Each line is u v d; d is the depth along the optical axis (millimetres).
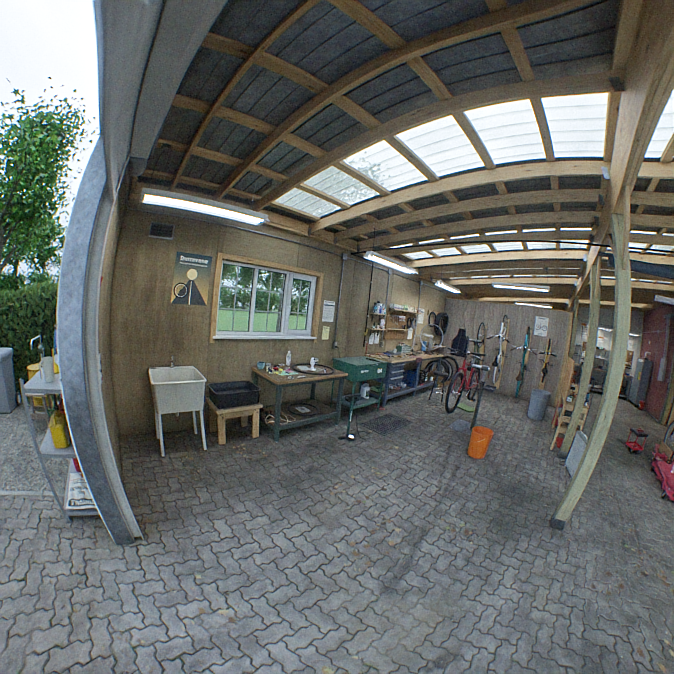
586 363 2442
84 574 504
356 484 2343
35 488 816
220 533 1441
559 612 468
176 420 2761
